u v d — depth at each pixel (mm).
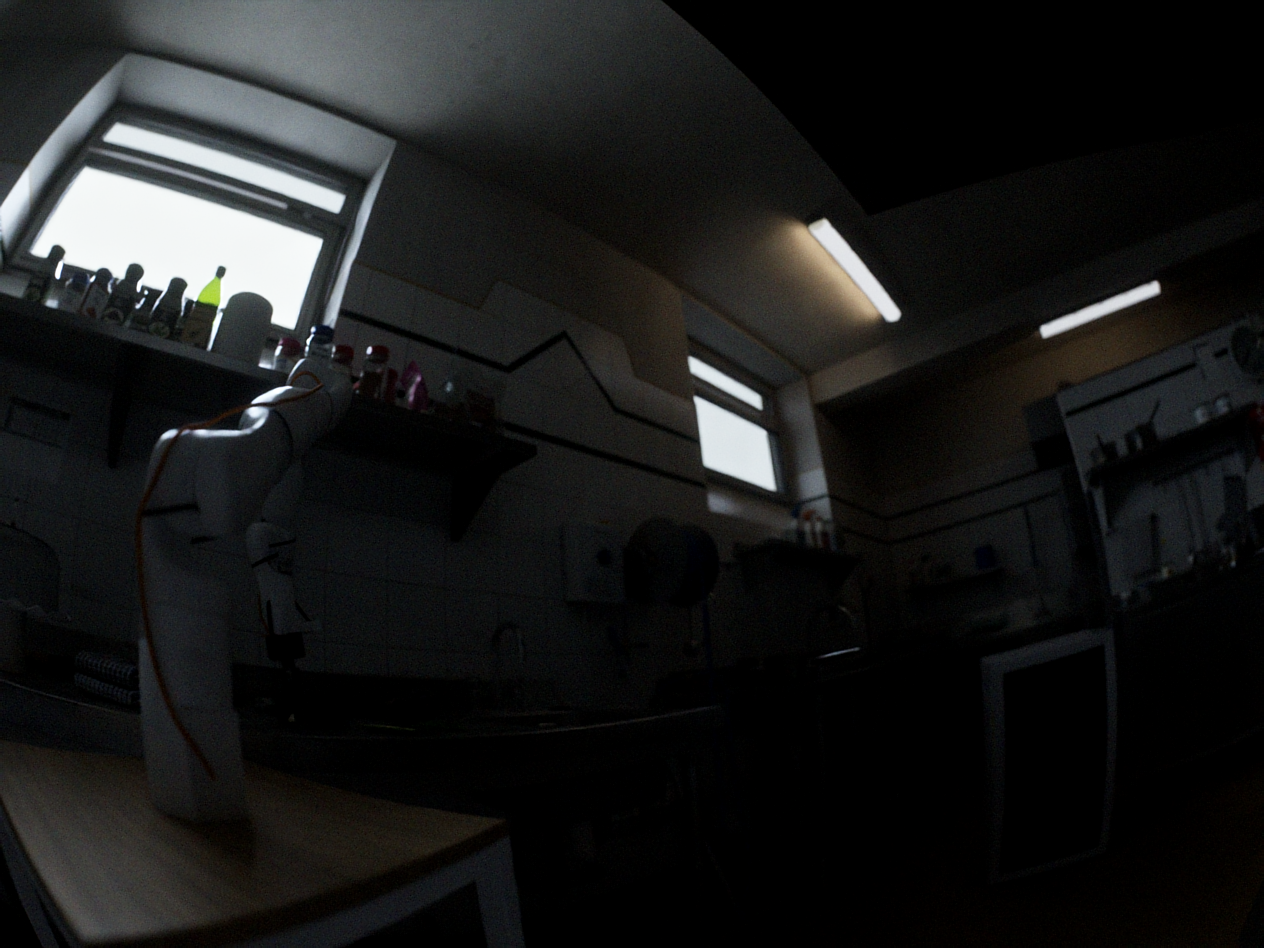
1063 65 772
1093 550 3321
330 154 1922
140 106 1182
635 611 2237
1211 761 992
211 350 1018
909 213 2589
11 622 388
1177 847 666
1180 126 565
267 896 173
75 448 855
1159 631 1272
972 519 4303
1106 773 1056
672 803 1850
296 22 1226
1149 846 795
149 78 1077
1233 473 1369
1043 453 3883
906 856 1690
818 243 2893
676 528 2070
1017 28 776
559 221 2628
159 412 1088
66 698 365
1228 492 1353
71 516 817
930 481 4674
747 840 1778
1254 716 776
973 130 1064
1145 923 455
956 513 4429
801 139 2167
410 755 753
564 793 1052
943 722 2899
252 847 235
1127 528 1786
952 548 4393
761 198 2566
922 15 936
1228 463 1399
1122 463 1829
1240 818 497
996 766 1303
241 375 1040
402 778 761
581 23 1560
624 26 1588
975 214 2512
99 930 60
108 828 158
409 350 1798
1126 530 1787
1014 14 731
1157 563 1675
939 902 1186
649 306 2980
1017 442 4095
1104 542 1930
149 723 258
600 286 2711
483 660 1680
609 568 2065
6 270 748
